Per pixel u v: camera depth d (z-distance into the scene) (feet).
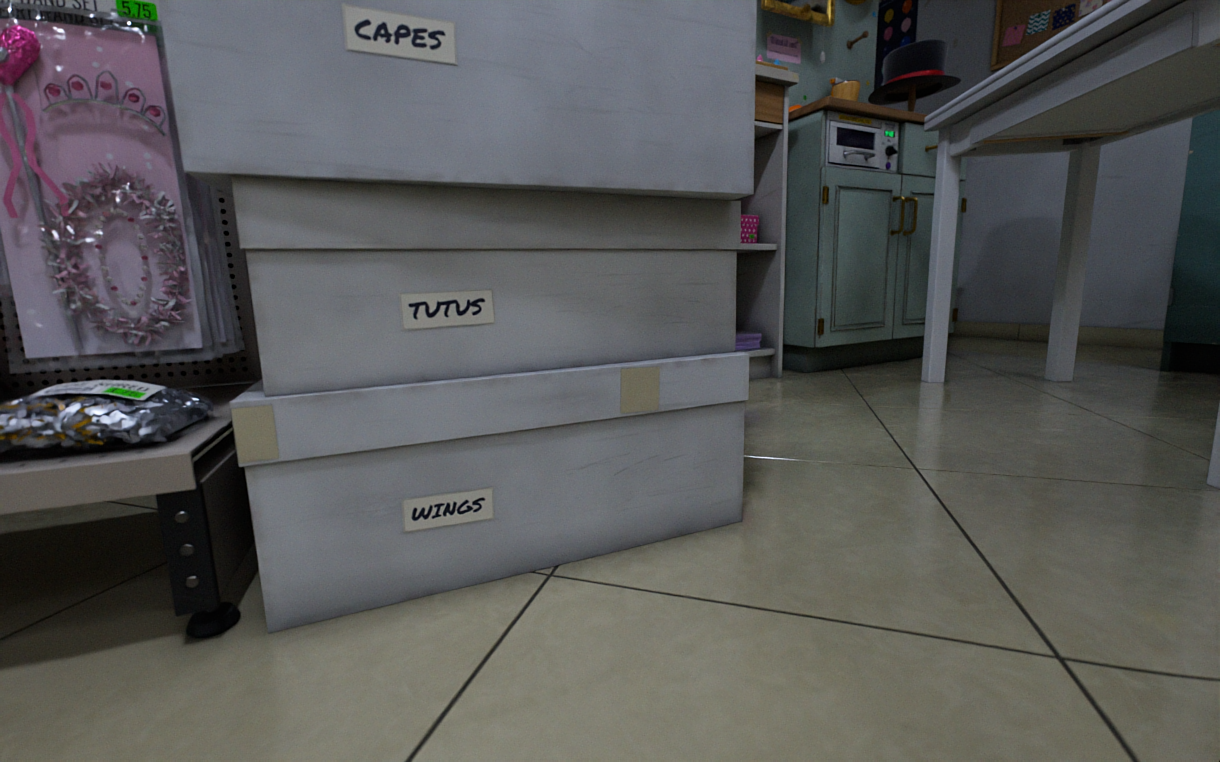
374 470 1.615
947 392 4.534
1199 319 4.904
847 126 5.241
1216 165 4.710
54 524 2.368
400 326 1.612
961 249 8.586
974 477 2.616
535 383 1.768
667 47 1.729
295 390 1.514
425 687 1.333
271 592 1.548
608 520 1.962
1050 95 3.422
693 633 1.513
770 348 5.451
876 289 5.686
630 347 1.959
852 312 5.559
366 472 1.607
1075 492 2.406
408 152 1.498
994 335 8.244
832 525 2.153
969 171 8.374
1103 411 3.777
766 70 4.750
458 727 1.209
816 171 5.224
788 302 5.717
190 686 1.361
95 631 1.597
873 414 3.879
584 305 1.860
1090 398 4.173
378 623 1.596
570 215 1.783
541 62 1.594
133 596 1.779
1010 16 7.687
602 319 1.896
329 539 1.591
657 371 1.943
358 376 1.581
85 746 1.183
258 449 1.475
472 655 1.446
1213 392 4.250
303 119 1.397
